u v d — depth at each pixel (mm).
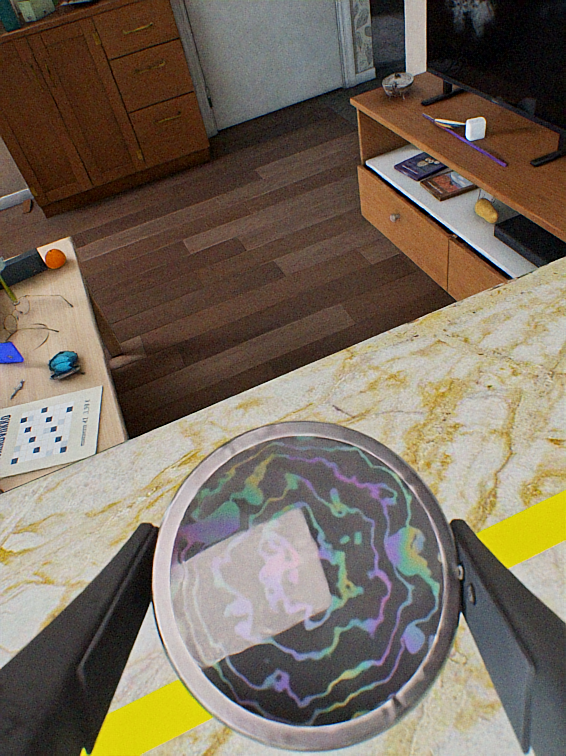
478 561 112
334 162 2790
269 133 3149
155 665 444
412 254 2037
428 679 109
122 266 2480
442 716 388
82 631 94
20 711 77
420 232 1916
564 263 679
